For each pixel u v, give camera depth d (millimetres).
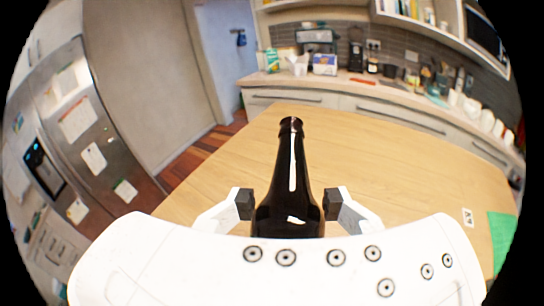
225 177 386
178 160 1921
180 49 1533
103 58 729
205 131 2364
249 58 2753
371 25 650
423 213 186
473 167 164
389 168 306
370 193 271
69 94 326
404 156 320
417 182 247
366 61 875
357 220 67
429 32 294
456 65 309
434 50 412
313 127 502
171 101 1714
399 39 580
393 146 361
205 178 394
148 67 1269
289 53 931
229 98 2641
